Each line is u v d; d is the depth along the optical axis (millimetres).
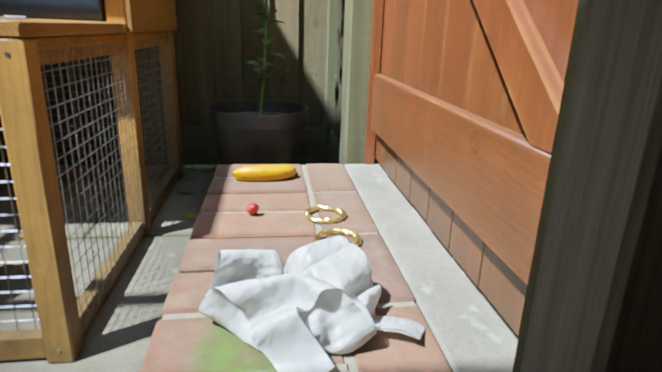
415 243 798
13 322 802
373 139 1236
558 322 183
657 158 139
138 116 1065
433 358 516
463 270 713
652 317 158
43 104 621
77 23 733
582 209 169
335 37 1618
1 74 577
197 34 1570
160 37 1320
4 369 694
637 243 147
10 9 948
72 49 729
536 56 461
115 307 856
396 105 954
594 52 162
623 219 149
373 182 1111
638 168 143
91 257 1032
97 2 968
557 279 184
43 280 665
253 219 867
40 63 631
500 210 523
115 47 936
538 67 452
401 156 921
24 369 696
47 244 650
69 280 696
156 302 876
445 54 744
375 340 542
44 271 661
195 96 1633
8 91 584
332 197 998
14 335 703
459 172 637
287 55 1634
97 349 745
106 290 873
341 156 1310
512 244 498
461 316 597
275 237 797
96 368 704
